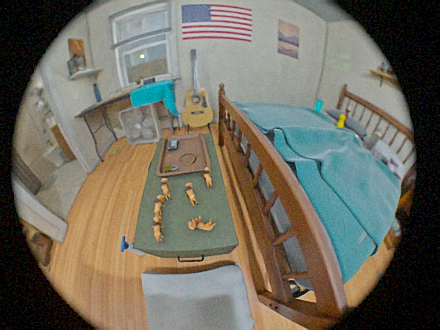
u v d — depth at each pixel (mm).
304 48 1031
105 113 1379
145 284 363
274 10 658
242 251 632
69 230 536
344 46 577
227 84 1498
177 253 423
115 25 581
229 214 484
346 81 876
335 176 371
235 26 903
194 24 850
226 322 235
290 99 1697
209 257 612
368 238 150
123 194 930
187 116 1446
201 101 1381
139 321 229
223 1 619
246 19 819
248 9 700
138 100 871
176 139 897
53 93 382
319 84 1449
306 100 1702
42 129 928
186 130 1731
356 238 175
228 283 402
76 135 829
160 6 584
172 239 402
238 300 327
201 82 1440
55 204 671
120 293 339
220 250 448
